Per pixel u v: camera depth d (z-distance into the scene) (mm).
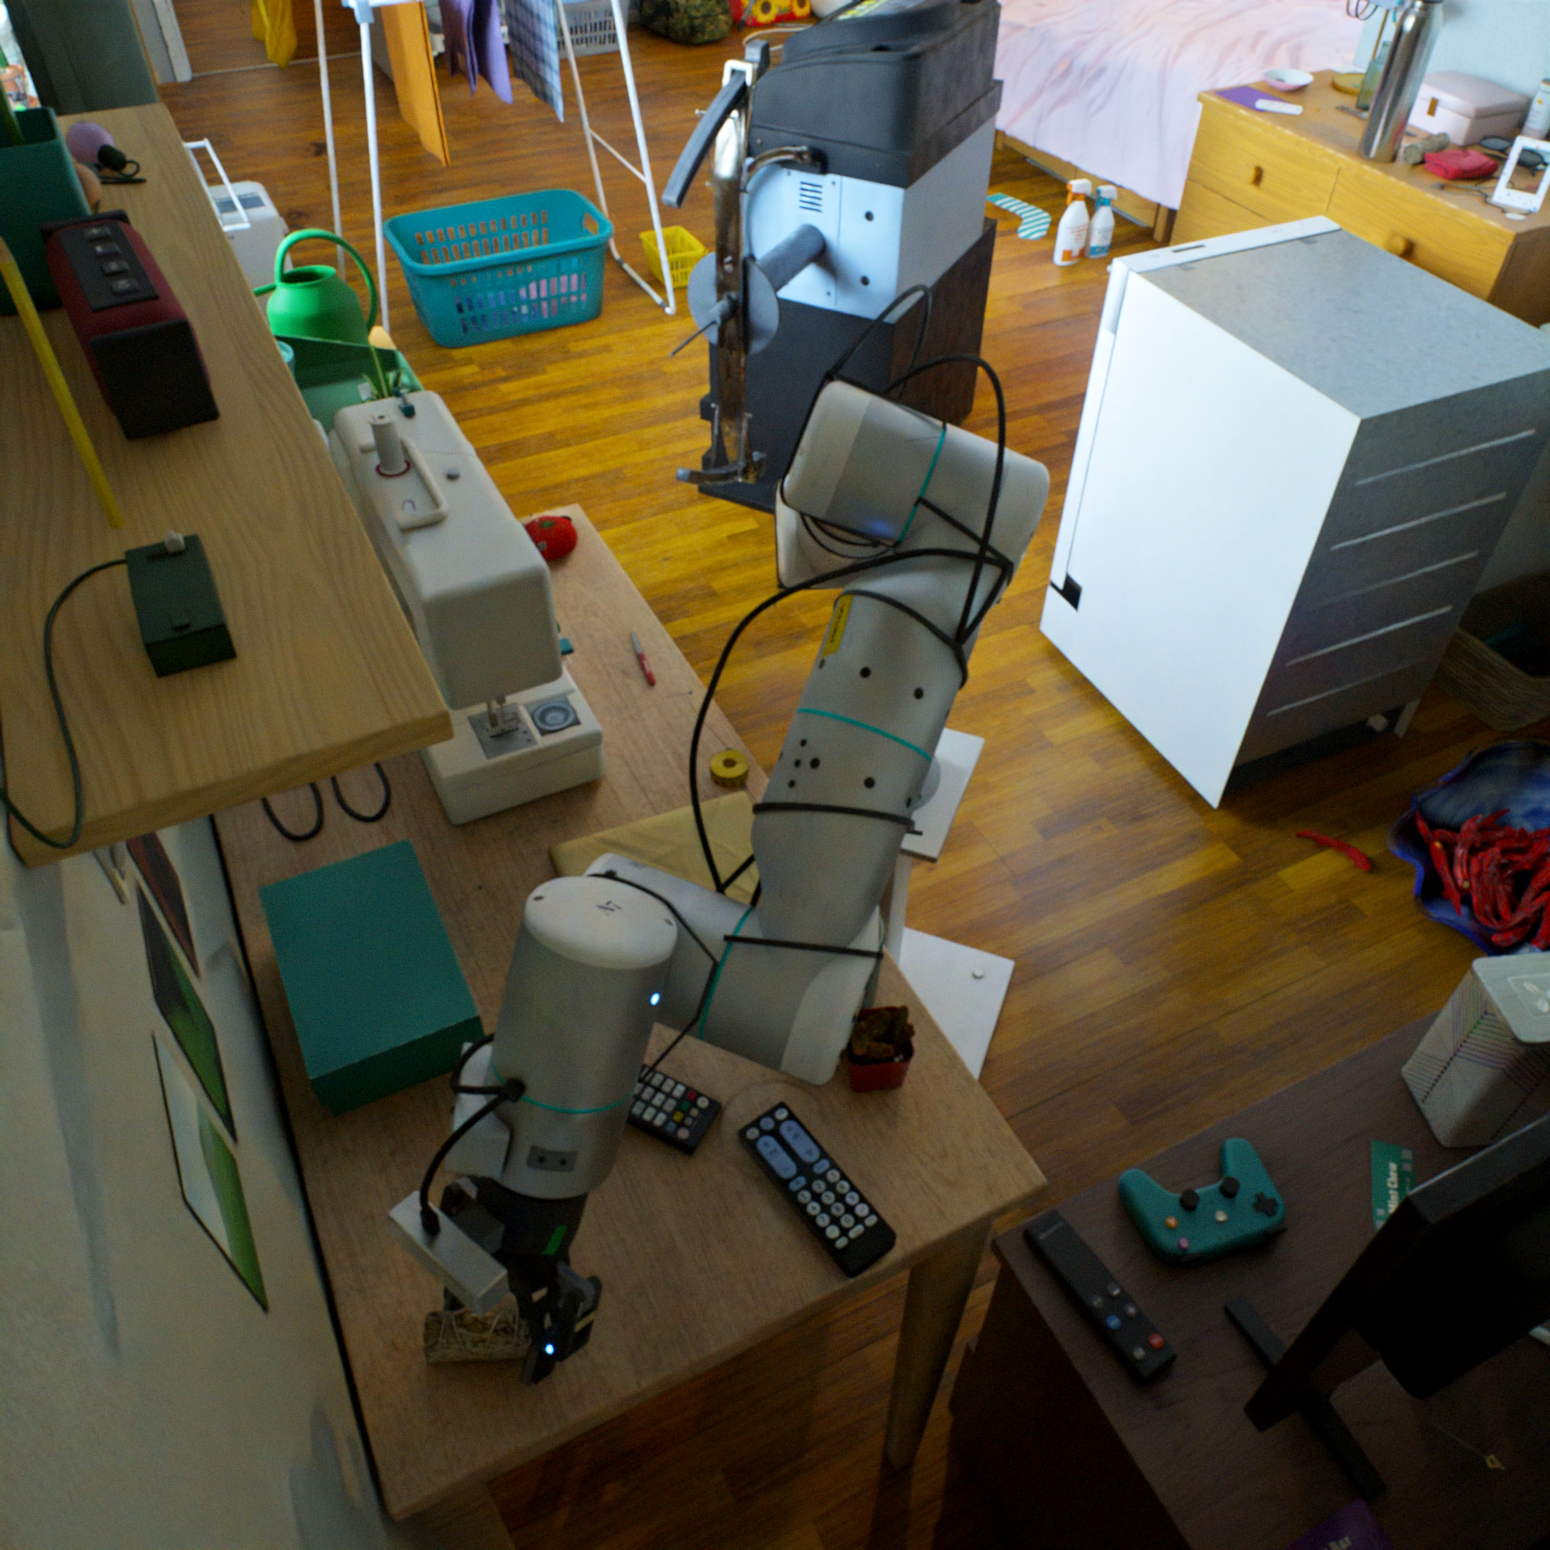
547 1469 1542
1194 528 2129
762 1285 961
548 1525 1500
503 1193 833
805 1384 1614
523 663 1186
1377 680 2248
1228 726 2200
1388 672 2250
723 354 2458
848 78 2370
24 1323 349
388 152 4700
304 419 738
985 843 2274
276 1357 689
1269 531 1971
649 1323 941
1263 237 2180
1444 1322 952
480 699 1190
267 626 601
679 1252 979
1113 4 4068
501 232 3766
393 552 1184
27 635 595
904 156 2398
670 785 1338
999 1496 1462
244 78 5300
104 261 726
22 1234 371
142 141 1060
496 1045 807
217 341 807
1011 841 2277
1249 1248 1210
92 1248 433
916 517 906
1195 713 2274
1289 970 2079
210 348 800
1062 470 3163
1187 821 2315
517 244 4117
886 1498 1522
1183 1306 1171
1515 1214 894
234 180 4495
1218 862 2245
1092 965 2084
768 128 2498
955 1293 1181
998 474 863
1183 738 2328
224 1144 743
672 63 5479
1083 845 2272
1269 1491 1061
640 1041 799
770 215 2608
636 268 3992
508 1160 808
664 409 3366
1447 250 2221
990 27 2566
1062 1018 2010
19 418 737
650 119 4972
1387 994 2046
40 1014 467
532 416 3336
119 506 673
